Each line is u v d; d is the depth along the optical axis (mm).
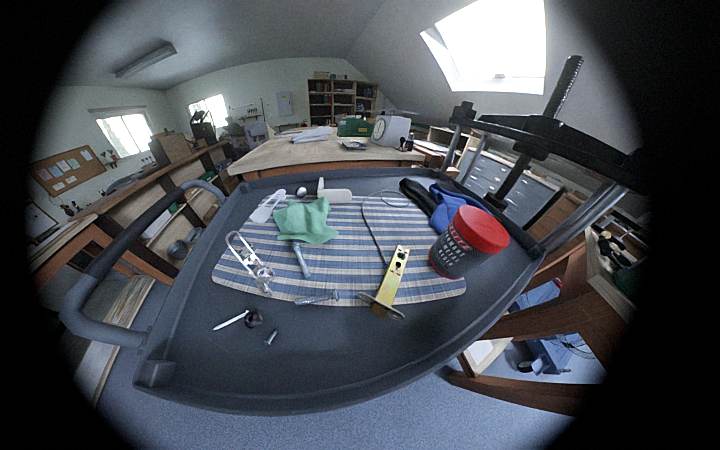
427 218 262
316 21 950
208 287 140
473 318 108
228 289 144
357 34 1237
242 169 396
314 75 2115
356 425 270
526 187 792
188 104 1868
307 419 288
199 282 143
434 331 108
